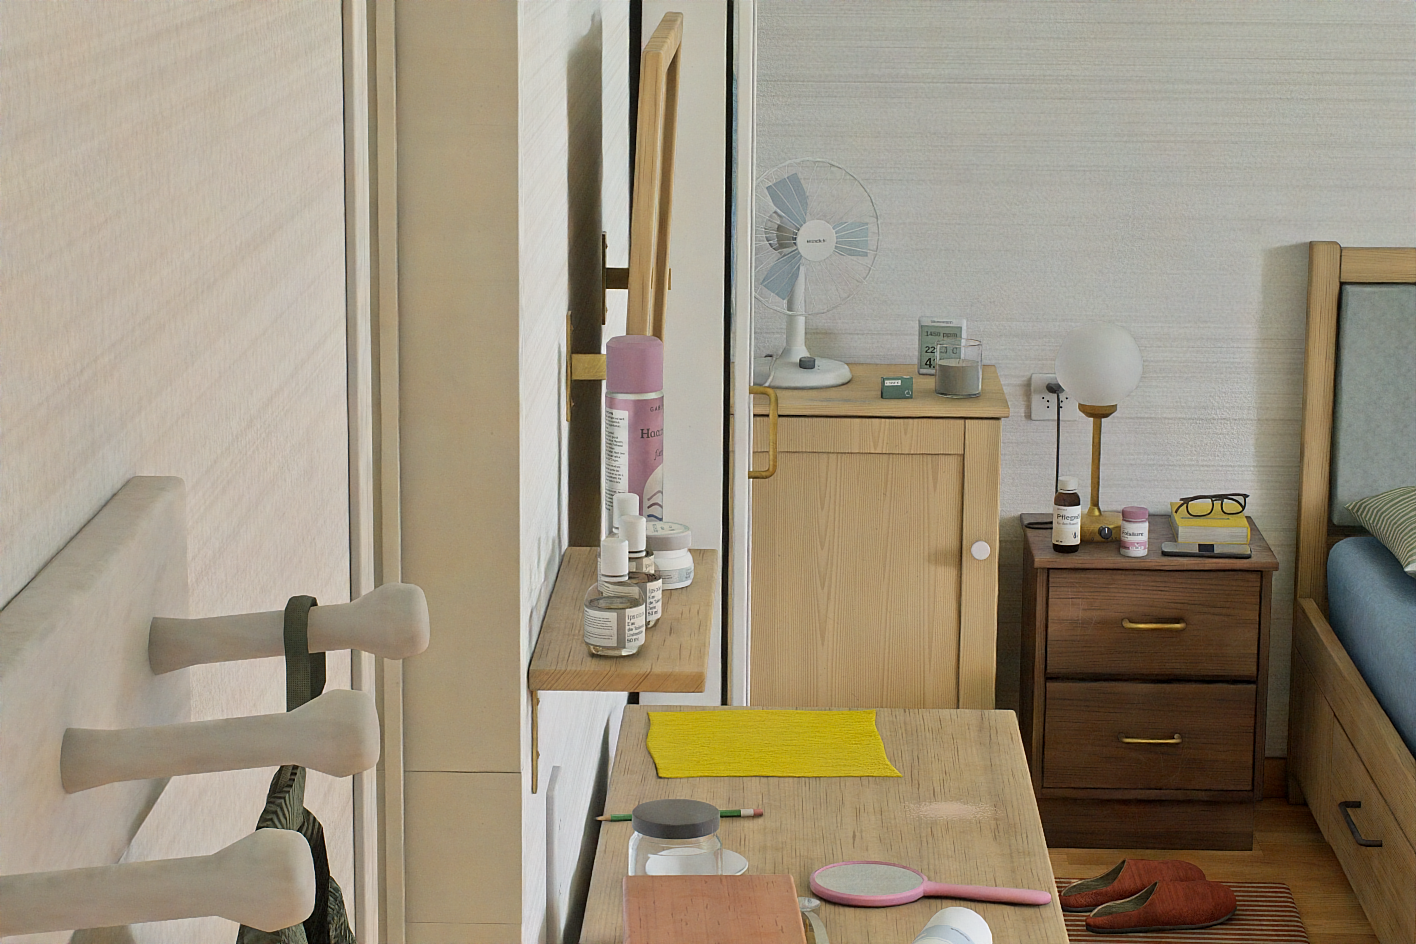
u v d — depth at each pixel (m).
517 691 2.520
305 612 0.982
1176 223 5.912
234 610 1.246
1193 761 5.730
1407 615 5.320
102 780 0.872
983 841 3.375
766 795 3.524
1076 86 5.868
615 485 2.974
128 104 1.035
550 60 2.817
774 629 5.637
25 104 0.897
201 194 1.165
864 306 5.956
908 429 5.555
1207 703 5.709
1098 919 5.347
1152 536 5.821
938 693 5.652
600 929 3.106
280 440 1.353
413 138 2.438
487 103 2.431
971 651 5.628
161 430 1.097
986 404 5.564
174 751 0.868
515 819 2.540
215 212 1.194
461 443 2.483
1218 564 5.644
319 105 1.452
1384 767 5.085
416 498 2.492
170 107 1.105
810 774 3.595
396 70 2.428
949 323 5.805
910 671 5.645
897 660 5.642
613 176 3.823
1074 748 5.731
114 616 0.935
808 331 5.967
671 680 2.637
